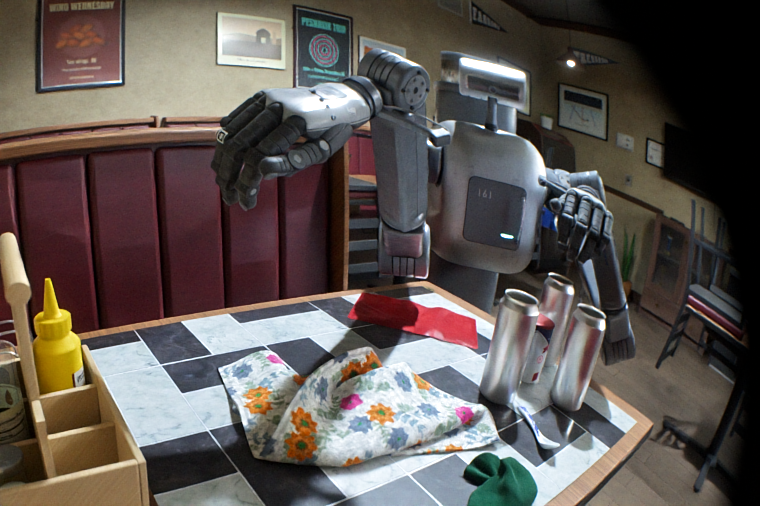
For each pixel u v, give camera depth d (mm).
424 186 735
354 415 613
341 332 892
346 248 1478
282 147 514
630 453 567
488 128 1110
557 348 762
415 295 1071
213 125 2907
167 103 2794
